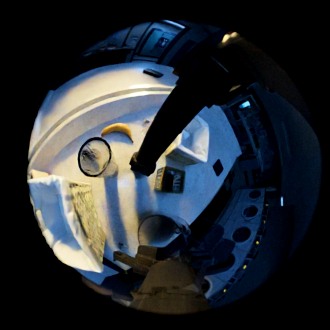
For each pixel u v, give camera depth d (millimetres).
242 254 660
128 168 322
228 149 804
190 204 448
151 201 348
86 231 97
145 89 338
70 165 176
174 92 85
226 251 839
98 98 200
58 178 55
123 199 291
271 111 1612
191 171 484
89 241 85
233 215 1745
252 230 989
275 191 3427
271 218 1206
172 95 89
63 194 59
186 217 422
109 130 273
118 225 254
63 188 62
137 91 322
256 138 2251
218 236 1101
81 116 163
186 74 60
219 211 1901
